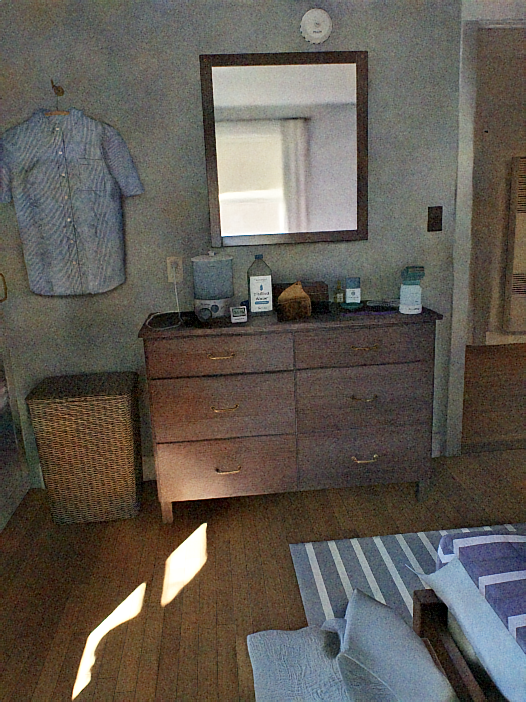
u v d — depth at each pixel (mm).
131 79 2343
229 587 1942
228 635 1720
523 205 4703
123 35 2301
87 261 2421
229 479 2309
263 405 2247
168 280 2546
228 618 1793
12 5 2241
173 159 2431
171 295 2568
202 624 1772
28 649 1697
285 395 2245
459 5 2384
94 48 2303
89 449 2310
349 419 2293
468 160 2524
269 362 2207
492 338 5022
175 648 1678
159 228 2494
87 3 2262
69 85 2328
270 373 2218
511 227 4758
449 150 2523
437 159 2528
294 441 2295
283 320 2208
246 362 2199
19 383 2603
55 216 2353
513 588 1002
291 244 2561
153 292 2558
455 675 1046
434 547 2105
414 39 2401
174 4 2290
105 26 2288
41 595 1942
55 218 2355
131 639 1721
